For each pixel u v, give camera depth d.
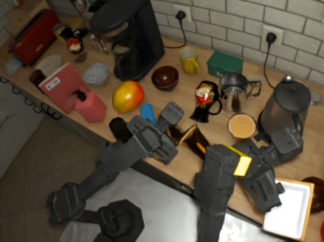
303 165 0.765
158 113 0.984
